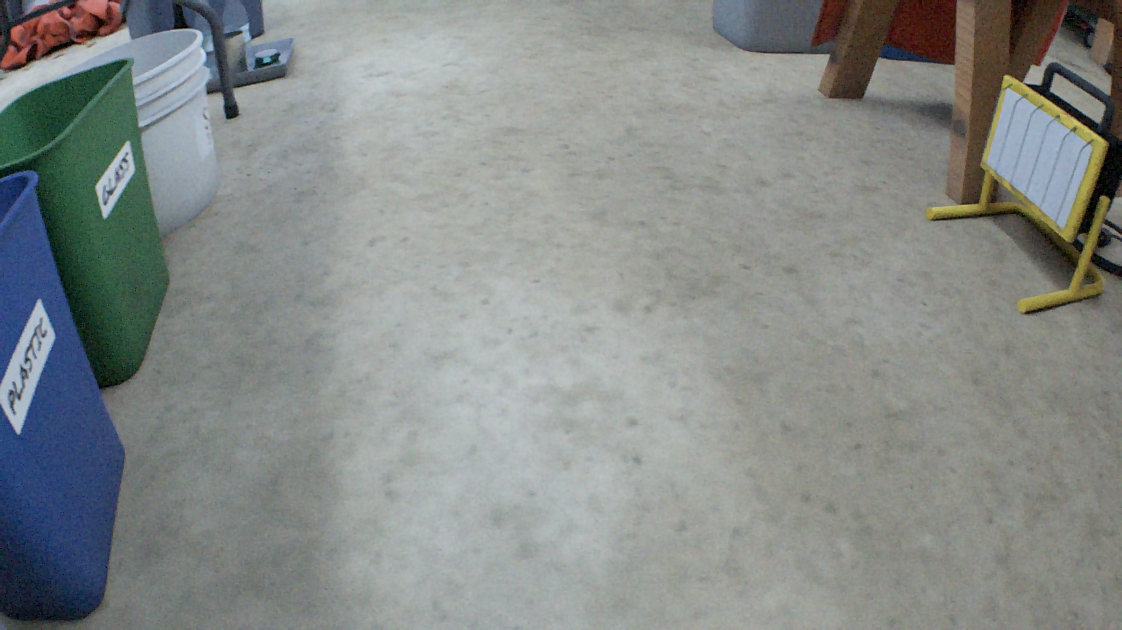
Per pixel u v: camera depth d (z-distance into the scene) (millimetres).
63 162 477
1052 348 734
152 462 576
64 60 1794
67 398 456
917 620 482
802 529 555
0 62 904
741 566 529
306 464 591
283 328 729
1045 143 747
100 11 1878
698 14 1706
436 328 735
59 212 493
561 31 1536
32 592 390
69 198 498
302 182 978
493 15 1651
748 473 600
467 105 1185
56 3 892
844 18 1158
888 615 488
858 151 1101
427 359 699
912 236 905
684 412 654
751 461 610
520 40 1479
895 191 1002
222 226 889
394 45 1474
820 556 534
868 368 703
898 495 579
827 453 617
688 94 1245
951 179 988
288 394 655
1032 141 770
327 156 1041
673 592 511
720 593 510
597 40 1485
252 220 899
